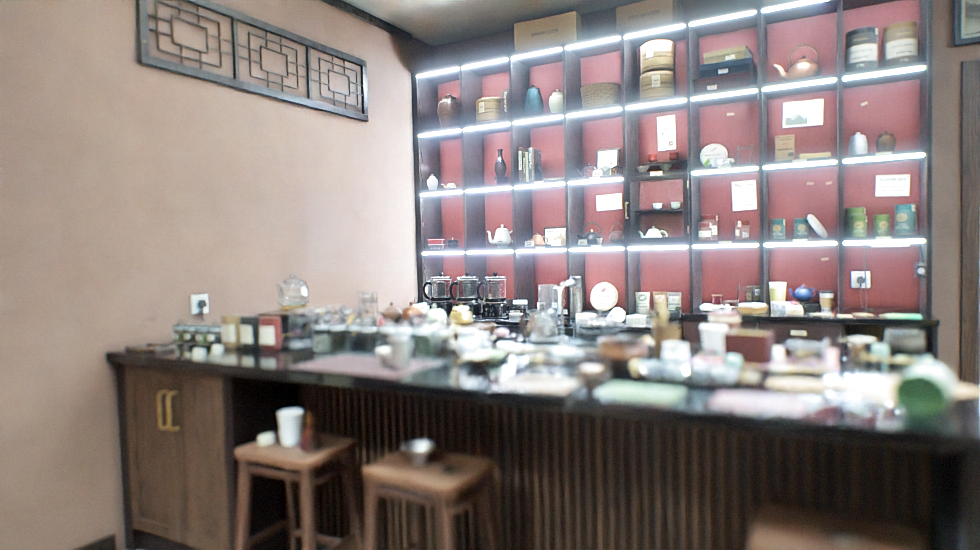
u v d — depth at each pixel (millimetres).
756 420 1383
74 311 2464
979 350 3193
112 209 2595
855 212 3314
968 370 3209
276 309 3358
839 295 3227
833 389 1590
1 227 2248
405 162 4379
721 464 1763
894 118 3306
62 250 2426
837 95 3299
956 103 3192
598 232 4115
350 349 2360
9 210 2270
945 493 1445
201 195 2962
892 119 3311
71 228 2455
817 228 3313
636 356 1892
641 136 3950
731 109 3689
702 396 1552
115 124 2608
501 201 4448
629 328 3450
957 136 3196
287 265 3427
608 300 3958
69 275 2448
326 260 3691
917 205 3276
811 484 1655
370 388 1905
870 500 1592
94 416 2529
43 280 2367
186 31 2897
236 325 2579
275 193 3355
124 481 2615
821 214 3490
